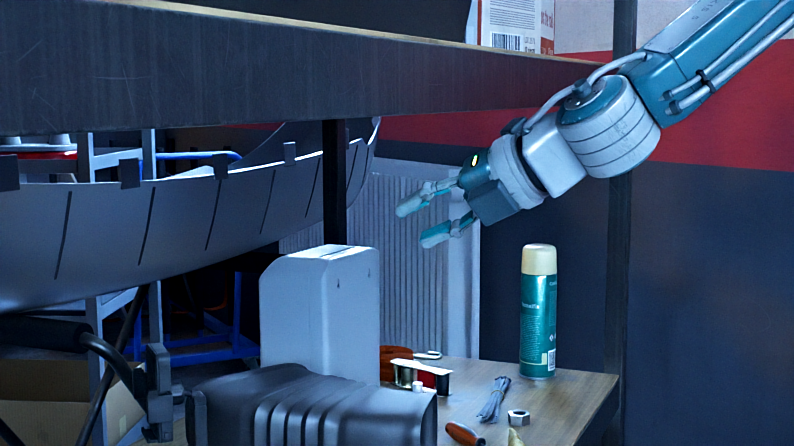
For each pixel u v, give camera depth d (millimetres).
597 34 2181
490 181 845
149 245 1534
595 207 2231
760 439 1857
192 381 4072
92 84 420
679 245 2006
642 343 2126
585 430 1462
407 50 742
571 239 2316
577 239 2297
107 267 1457
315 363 1504
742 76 1831
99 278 1453
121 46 436
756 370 1853
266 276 1526
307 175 1969
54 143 2687
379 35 699
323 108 619
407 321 2793
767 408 1837
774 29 791
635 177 2107
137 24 445
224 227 1727
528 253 1677
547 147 820
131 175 1440
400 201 911
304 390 1304
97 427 2475
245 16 534
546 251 1668
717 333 1933
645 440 2141
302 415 1245
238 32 523
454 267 2577
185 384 4031
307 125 2488
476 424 1473
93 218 1387
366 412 1226
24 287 1311
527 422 1468
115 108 434
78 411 2539
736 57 795
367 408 1235
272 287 1524
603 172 811
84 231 1378
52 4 395
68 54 405
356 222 3040
